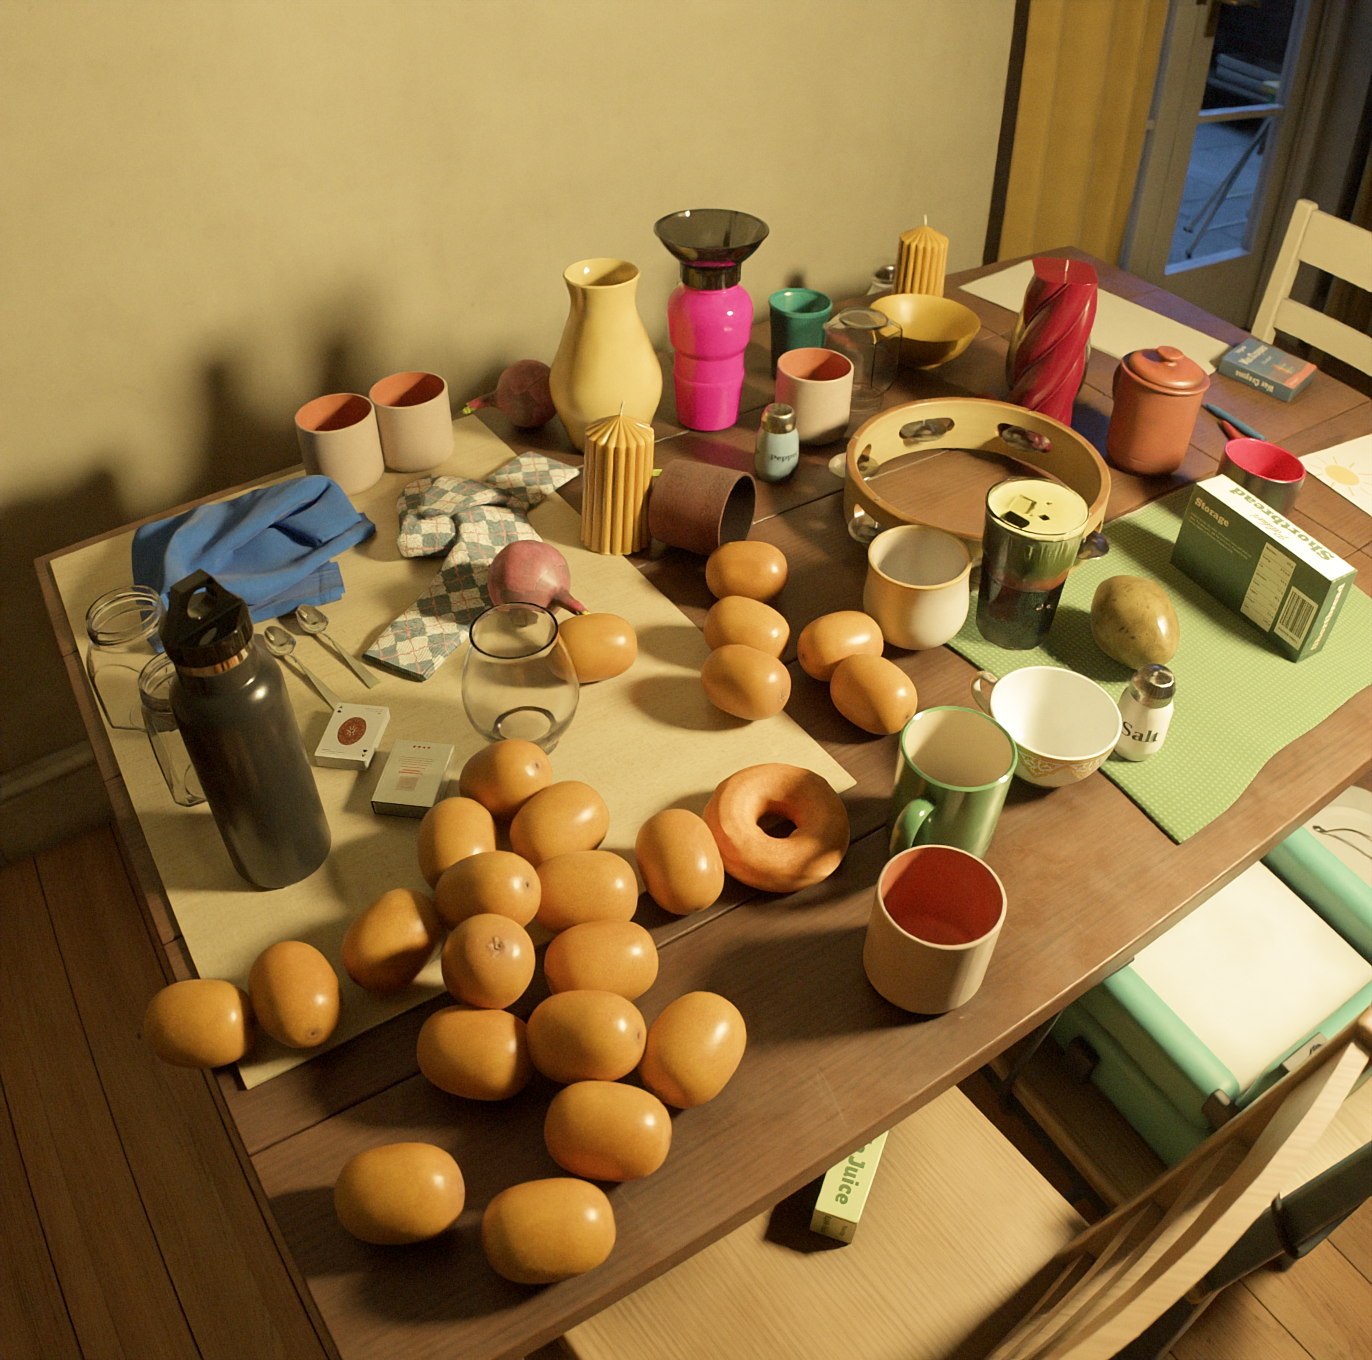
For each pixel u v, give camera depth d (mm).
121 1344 1220
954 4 1791
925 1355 834
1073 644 985
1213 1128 878
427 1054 658
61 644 994
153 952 1640
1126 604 925
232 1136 1431
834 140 1842
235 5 1232
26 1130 1419
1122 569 1065
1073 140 1964
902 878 740
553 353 1805
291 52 1306
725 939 769
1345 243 1456
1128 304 1517
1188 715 919
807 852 778
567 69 1521
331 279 1526
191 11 1208
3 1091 1461
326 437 1094
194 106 1281
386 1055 704
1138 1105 935
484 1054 650
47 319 1335
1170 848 821
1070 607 1022
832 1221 884
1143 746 864
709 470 1037
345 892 793
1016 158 1993
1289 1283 1262
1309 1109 517
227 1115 1453
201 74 1262
